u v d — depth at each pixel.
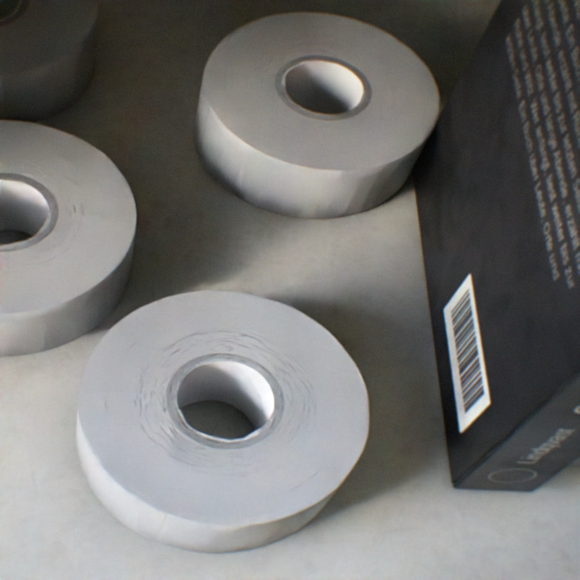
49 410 0.397
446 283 0.420
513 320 0.351
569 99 0.321
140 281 0.432
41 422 0.395
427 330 0.434
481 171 0.390
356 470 0.397
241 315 0.384
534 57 0.349
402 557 0.381
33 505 0.377
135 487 0.345
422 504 0.393
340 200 0.446
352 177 0.431
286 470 0.354
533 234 0.340
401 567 0.379
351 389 0.373
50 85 0.454
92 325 0.414
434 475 0.399
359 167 0.427
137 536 0.375
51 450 0.389
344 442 0.362
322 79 0.467
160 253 0.440
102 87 0.486
